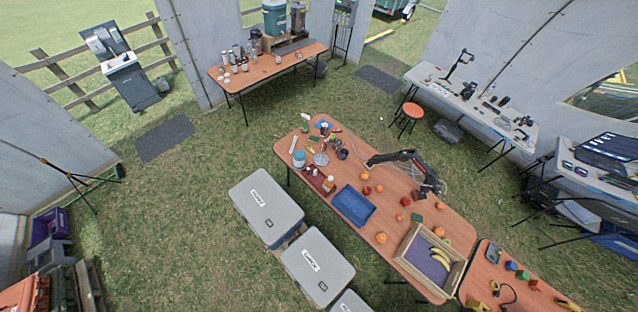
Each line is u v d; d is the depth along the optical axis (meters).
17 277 1.601
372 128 2.945
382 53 4.360
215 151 2.663
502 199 2.241
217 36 2.451
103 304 1.536
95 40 2.295
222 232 2.038
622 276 1.723
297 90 3.430
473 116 2.119
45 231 1.884
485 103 2.250
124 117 3.051
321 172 1.605
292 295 1.706
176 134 2.832
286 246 1.700
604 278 1.703
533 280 1.093
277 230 1.405
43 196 2.002
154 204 2.194
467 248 1.266
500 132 1.962
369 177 1.623
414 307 1.618
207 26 2.280
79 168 2.163
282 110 3.150
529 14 1.738
